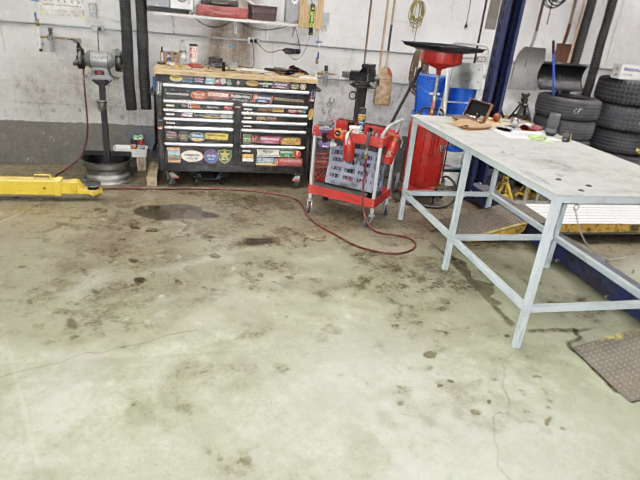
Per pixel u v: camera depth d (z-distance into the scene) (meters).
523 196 5.397
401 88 5.677
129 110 5.203
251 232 4.140
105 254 3.578
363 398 2.467
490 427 2.364
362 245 4.098
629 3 5.809
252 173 5.581
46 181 4.282
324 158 5.537
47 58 4.871
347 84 5.539
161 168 4.878
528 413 2.472
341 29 5.299
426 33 5.489
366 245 4.105
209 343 2.756
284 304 3.183
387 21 5.359
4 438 2.067
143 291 3.178
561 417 2.467
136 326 2.838
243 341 2.799
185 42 5.054
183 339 2.768
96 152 4.992
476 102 4.301
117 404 2.291
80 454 2.028
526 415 2.458
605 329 3.246
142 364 2.552
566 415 2.483
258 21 4.880
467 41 5.613
